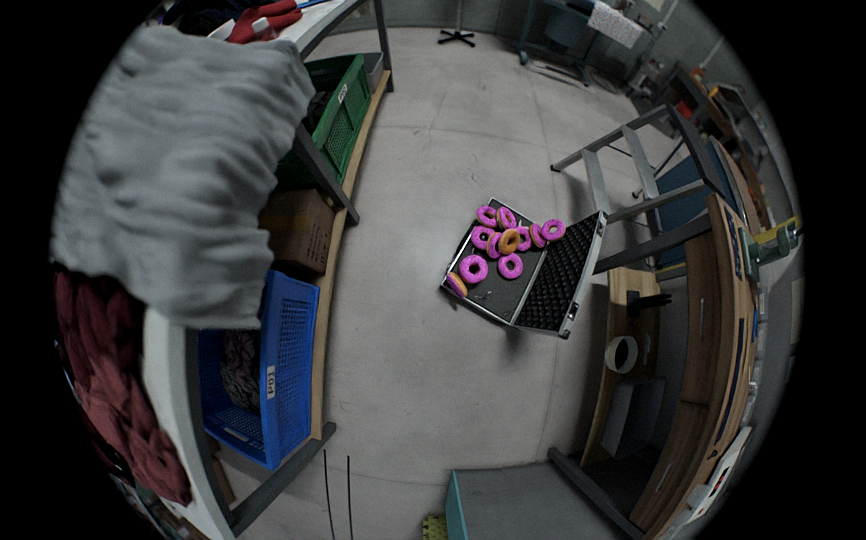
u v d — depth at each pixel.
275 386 0.496
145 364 0.152
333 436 0.847
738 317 0.161
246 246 0.300
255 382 0.603
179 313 0.185
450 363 0.922
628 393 0.602
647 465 0.478
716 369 0.191
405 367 0.918
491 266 0.930
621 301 0.787
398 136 1.138
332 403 0.881
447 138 1.135
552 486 0.601
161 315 0.160
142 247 0.145
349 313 0.961
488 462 0.823
